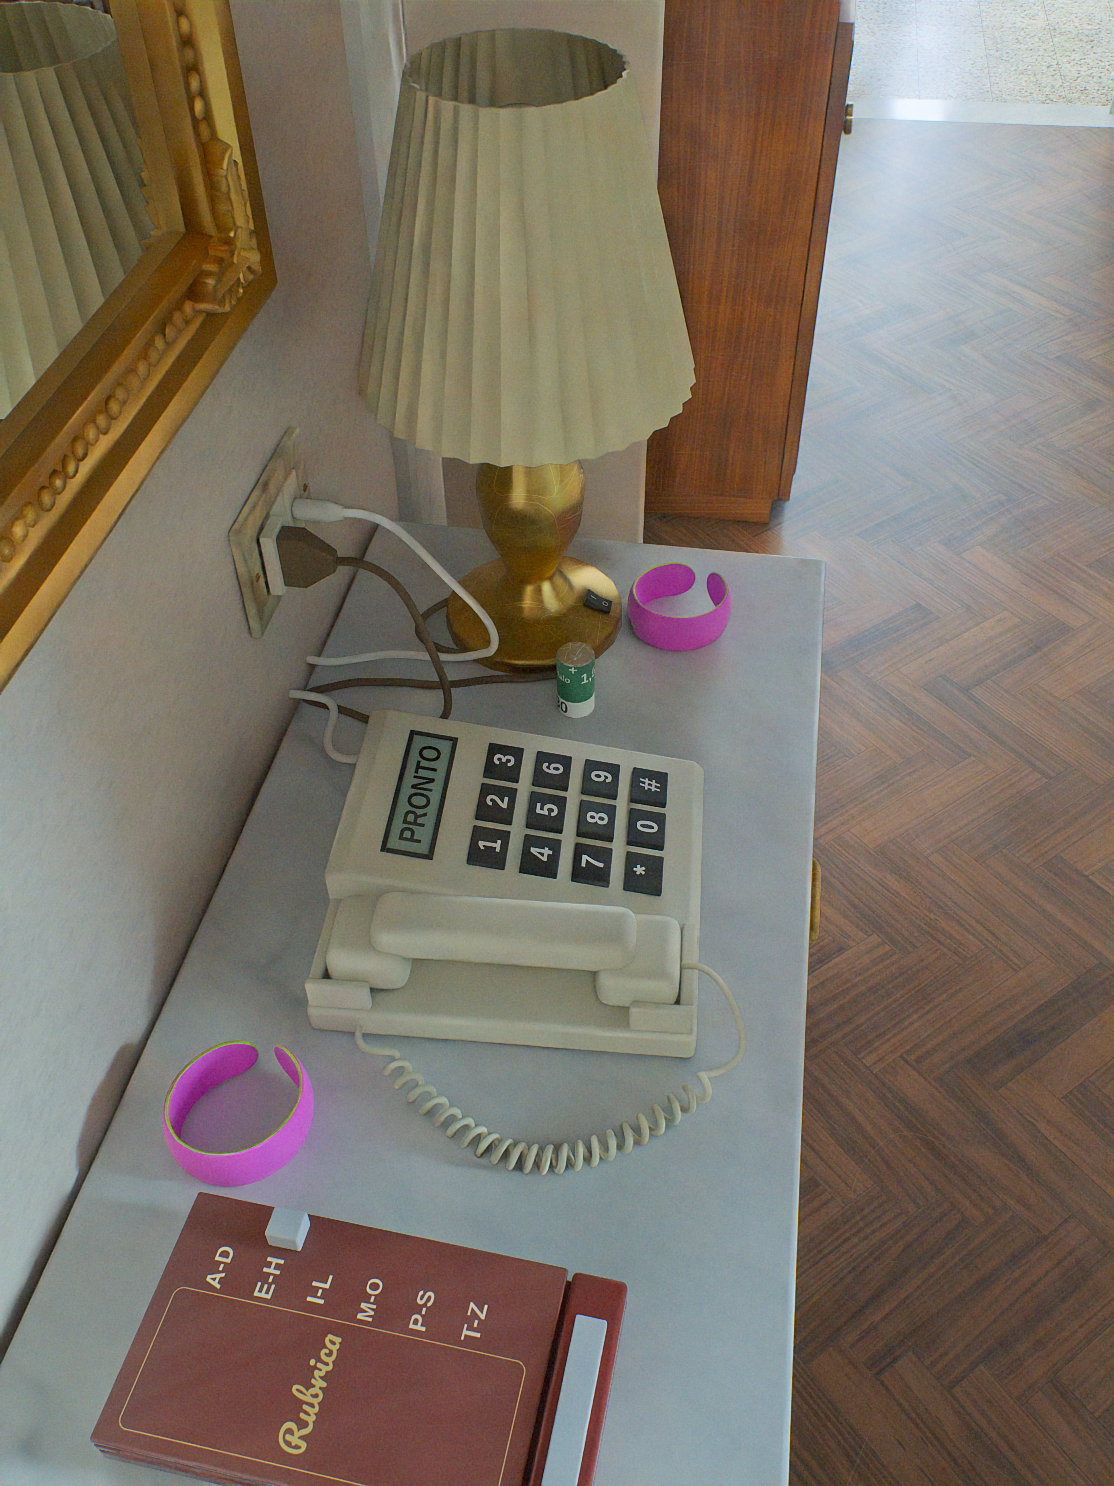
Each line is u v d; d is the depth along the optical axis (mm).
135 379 614
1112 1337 1412
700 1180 680
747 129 1958
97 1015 690
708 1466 588
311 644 965
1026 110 3780
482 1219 667
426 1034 732
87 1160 699
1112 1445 1340
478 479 903
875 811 1932
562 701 913
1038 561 2341
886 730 2050
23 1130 629
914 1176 1537
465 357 757
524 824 791
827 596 2281
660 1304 637
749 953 779
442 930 704
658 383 795
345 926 723
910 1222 1499
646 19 938
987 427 2646
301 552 824
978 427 2646
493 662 951
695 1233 661
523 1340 601
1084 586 2291
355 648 974
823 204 2016
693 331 2186
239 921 800
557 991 733
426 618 987
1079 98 3833
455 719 920
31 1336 631
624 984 701
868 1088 1617
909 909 1807
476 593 987
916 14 4358
